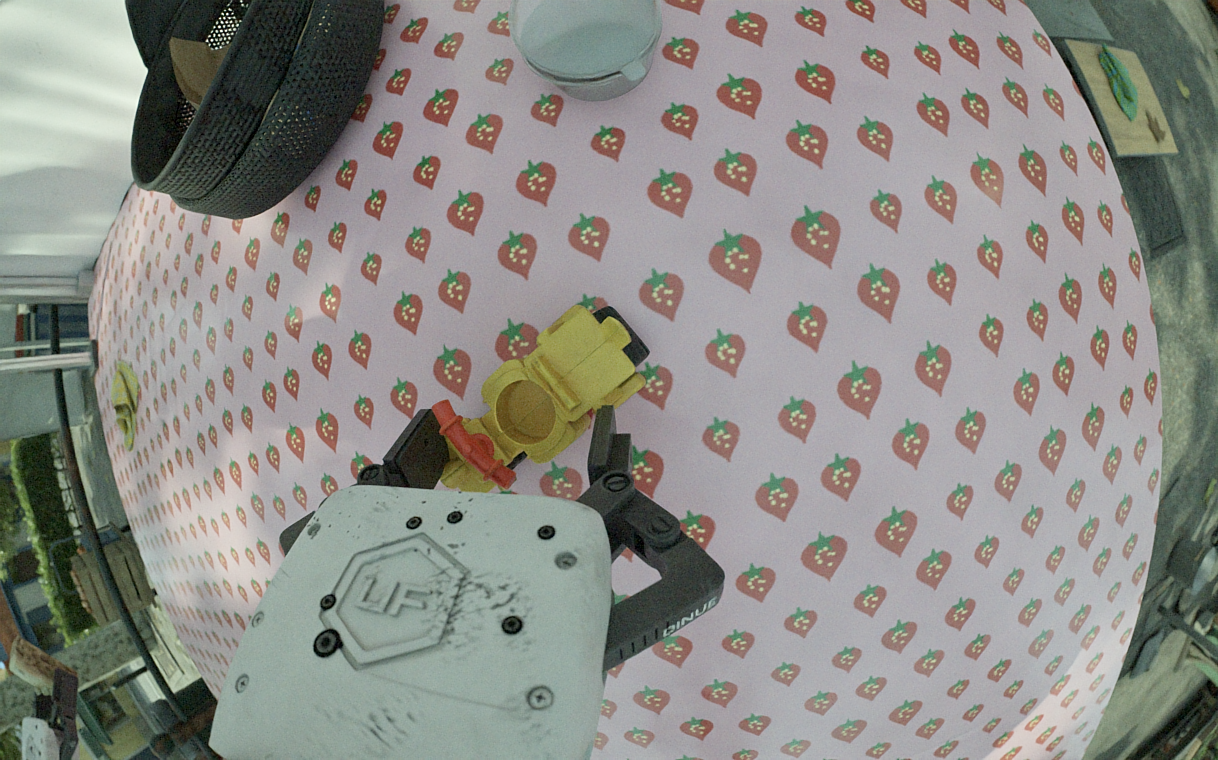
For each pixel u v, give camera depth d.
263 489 0.310
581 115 0.214
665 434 0.222
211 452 0.332
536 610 0.085
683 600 0.103
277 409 0.293
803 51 0.181
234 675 0.064
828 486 0.204
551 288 0.228
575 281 0.225
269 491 0.308
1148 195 0.592
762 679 0.222
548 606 0.085
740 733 0.229
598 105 0.212
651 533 0.123
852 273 0.191
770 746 0.225
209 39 0.214
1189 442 0.588
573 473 0.236
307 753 0.050
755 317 0.206
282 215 0.275
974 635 0.184
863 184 0.184
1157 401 0.130
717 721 0.232
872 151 0.180
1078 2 0.510
